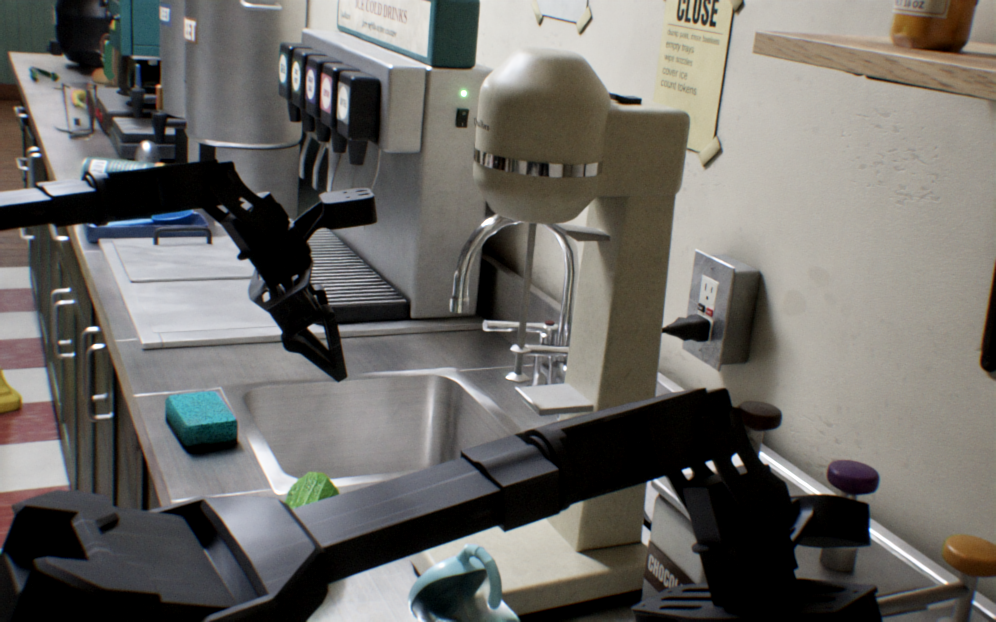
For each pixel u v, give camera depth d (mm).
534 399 1179
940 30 895
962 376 1109
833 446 1276
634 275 1142
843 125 1243
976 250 1088
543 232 1898
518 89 1036
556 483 599
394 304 1960
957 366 1114
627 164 1095
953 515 1127
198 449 1455
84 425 2633
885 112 1187
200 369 1714
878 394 1210
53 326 2789
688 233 1515
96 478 2415
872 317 1214
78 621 469
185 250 2230
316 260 2168
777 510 653
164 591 486
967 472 1109
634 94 1624
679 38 1514
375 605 1162
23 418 3625
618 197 1130
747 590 650
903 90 1164
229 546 535
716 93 1443
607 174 1089
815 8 1277
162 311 1904
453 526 575
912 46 914
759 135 1373
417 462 1815
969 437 1105
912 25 909
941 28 895
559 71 1041
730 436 647
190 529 556
